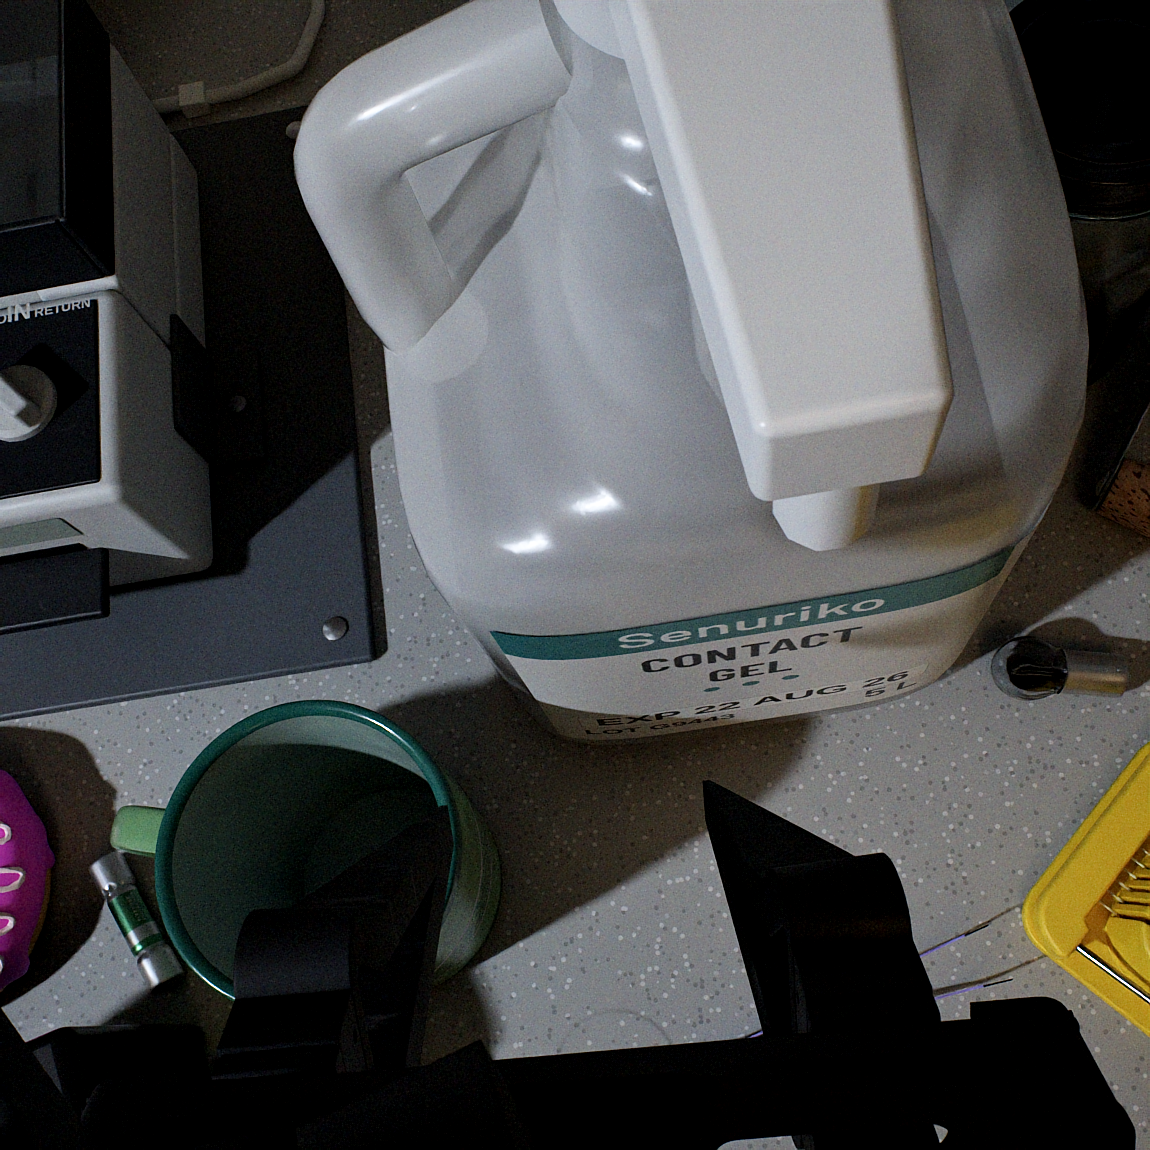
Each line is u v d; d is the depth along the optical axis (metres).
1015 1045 0.189
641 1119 0.175
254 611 0.516
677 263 0.250
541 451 0.298
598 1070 0.174
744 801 0.271
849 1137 0.207
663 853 0.473
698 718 0.444
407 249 0.296
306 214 0.570
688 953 0.462
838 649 0.381
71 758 0.513
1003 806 0.464
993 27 0.277
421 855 0.264
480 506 0.308
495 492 0.307
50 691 0.516
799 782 0.475
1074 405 0.285
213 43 0.613
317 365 0.546
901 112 0.124
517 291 0.310
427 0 0.605
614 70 0.237
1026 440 0.279
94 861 0.486
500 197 0.319
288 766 0.429
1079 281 0.284
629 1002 0.459
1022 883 0.455
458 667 0.505
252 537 0.526
